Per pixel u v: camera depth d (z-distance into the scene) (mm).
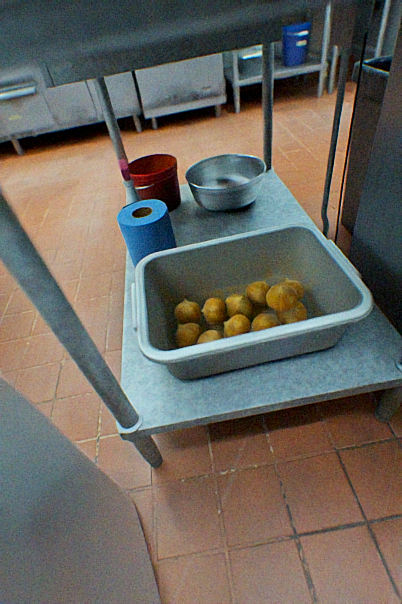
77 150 2805
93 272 1506
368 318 790
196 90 2661
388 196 766
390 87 688
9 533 273
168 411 694
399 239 758
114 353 1145
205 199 1178
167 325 857
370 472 772
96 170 2409
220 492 788
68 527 380
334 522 714
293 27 2609
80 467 507
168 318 878
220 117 2879
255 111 2857
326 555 676
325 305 794
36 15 216
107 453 896
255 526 730
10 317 1365
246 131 2533
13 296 1465
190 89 2650
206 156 2293
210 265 878
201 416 675
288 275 925
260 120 2668
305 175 1877
